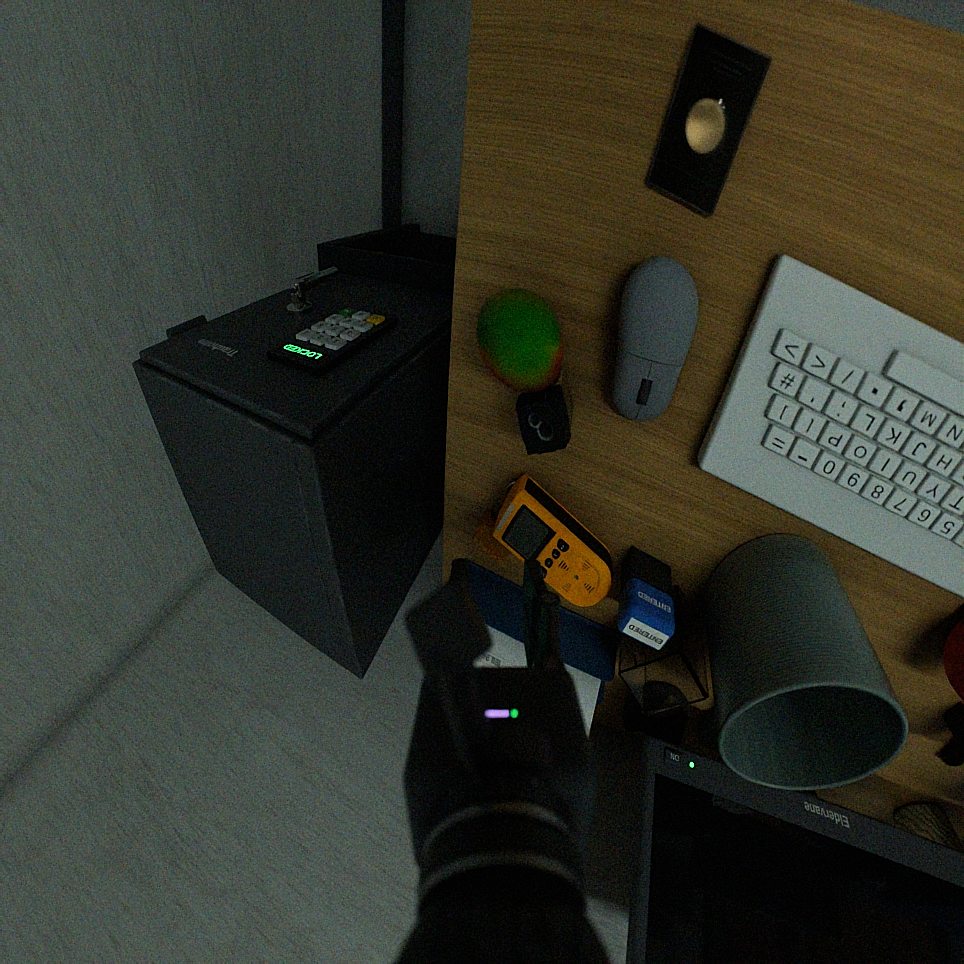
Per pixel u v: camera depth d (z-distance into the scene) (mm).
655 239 240
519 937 78
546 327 238
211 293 524
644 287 231
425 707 145
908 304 190
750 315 237
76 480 383
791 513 271
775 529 303
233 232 532
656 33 182
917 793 384
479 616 128
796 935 250
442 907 83
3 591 320
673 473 320
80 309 349
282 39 500
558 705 147
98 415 396
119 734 416
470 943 75
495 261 292
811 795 328
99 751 395
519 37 208
